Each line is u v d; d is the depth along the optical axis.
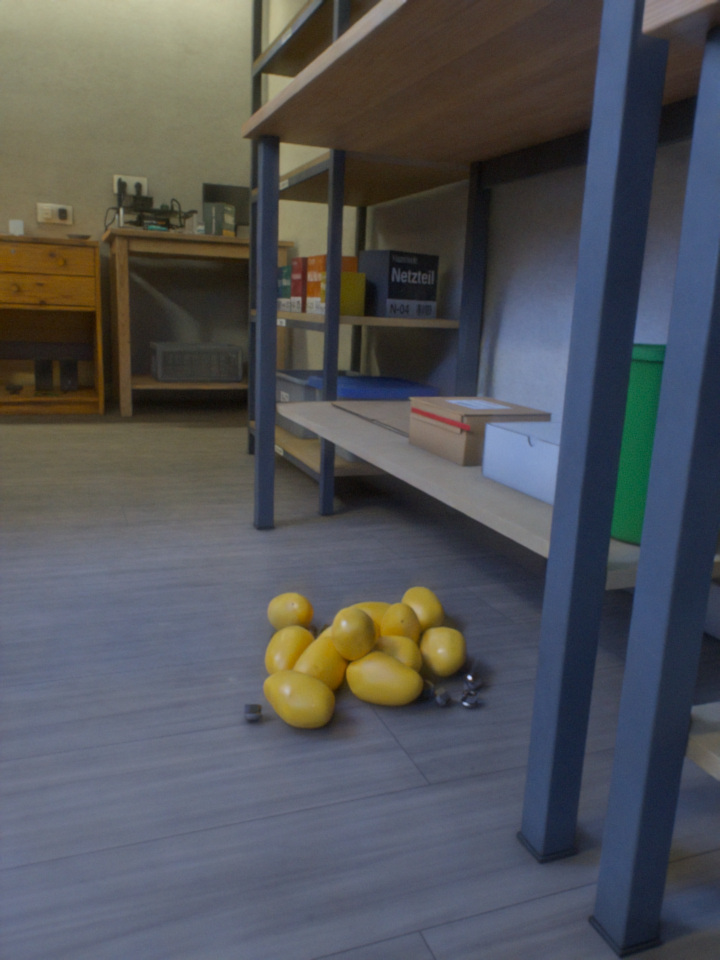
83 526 1.815
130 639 1.230
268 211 1.692
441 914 0.699
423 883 0.736
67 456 2.583
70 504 1.999
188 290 4.009
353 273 1.997
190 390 4.113
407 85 1.241
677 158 1.388
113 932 0.664
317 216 3.283
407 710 1.050
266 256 1.712
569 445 0.697
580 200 1.647
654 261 1.451
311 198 2.545
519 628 1.339
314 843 0.784
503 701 1.086
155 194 3.850
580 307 0.674
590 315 0.662
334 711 1.040
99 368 3.451
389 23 0.973
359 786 0.880
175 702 1.045
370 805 0.847
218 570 1.560
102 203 3.774
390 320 1.946
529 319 1.843
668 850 0.653
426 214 2.327
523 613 1.407
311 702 0.968
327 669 1.065
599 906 0.685
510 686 1.130
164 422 3.369
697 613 0.602
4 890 0.705
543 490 0.968
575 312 0.681
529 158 1.659
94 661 1.151
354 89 1.277
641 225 0.646
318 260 2.160
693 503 0.575
